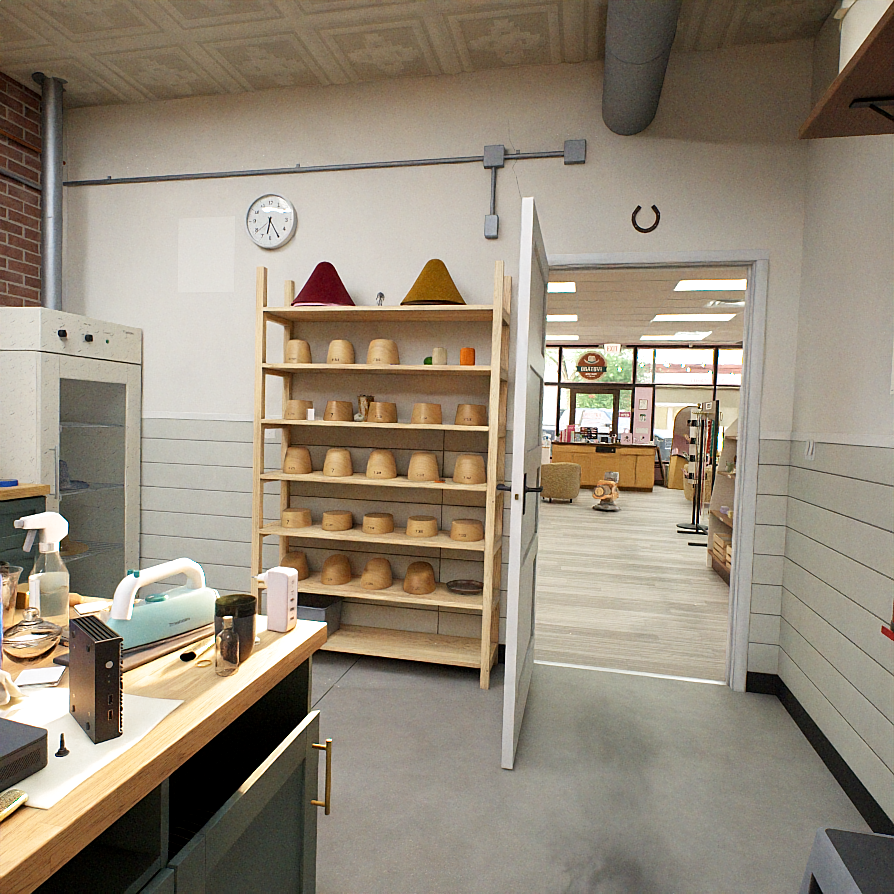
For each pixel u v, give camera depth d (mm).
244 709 1063
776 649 2966
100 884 848
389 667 3161
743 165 2920
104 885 847
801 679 2653
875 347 2111
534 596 3104
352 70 3206
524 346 2187
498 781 2191
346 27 2855
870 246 2180
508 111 3148
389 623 3389
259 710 1419
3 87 3345
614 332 12060
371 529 3127
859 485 2180
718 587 4956
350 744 2407
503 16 2744
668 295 8479
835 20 2591
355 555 3417
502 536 3235
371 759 2306
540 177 3126
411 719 2622
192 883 954
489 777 2214
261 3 2705
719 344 13174
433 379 3286
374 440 3367
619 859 1817
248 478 3541
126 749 851
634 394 13619
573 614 4136
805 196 2866
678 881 1736
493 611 3221
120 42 3017
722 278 7442
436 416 3072
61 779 777
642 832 1940
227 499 3575
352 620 3436
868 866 1502
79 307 3748
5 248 3394
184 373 3609
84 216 3716
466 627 3295
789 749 2473
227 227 3512
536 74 3111
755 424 2939
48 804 728
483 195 3192
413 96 3252
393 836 1885
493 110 3164
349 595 3071
